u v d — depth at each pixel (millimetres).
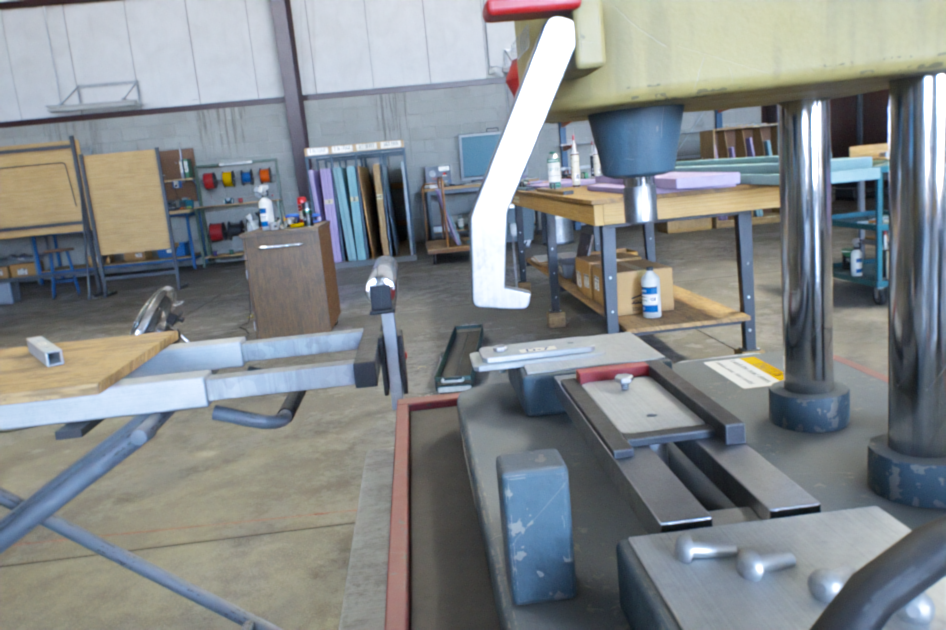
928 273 386
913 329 395
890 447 420
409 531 515
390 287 1184
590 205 3210
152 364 1439
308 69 12198
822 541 307
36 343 1377
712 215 3525
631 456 417
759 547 307
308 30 12091
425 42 12256
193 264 11641
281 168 12258
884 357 3685
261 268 5100
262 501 2687
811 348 515
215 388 1202
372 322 5878
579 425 506
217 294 8432
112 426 3776
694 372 684
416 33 12224
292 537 2387
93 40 11863
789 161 500
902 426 408
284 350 1462
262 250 5081
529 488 336
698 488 449
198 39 11988
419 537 500
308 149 9913
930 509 398
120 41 11891
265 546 2344
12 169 9120
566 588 345
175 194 12171
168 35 11934
